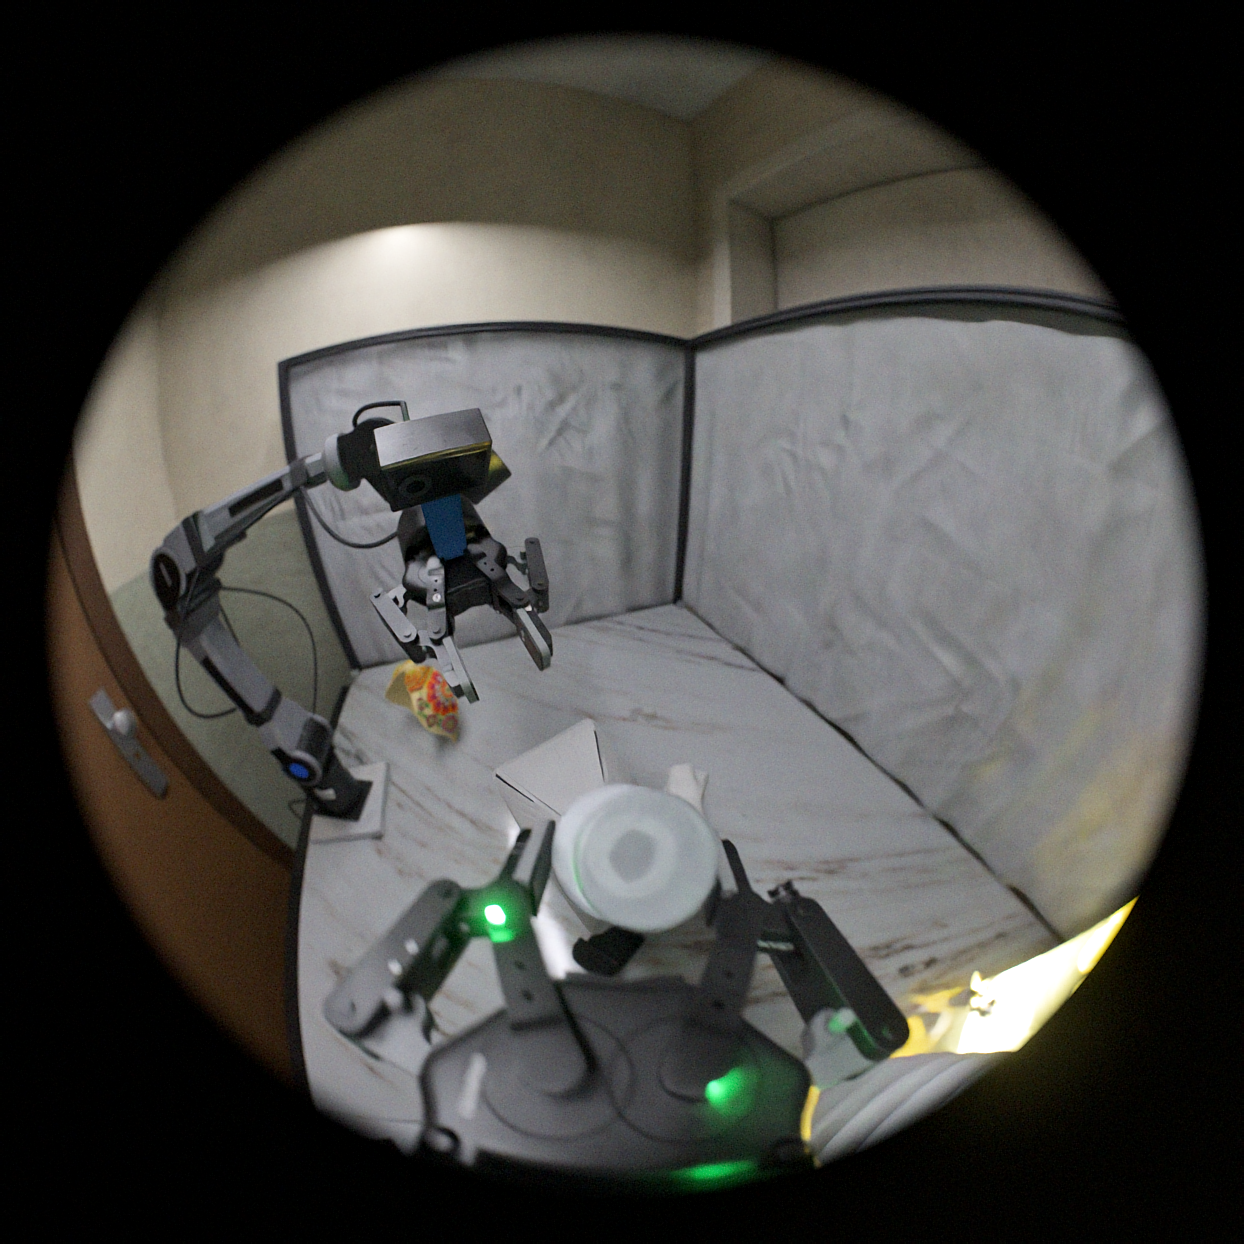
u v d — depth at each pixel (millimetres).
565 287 562
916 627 389
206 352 232
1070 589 168
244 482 431
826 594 529
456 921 69
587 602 897
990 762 274
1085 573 148
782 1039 150
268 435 423
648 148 372
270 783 576
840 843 353
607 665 737
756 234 491
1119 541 103
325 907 232
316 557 523
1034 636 220
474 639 802
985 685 290
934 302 200
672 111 278
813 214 381
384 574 634
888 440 360
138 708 195
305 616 630
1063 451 145
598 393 655
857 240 345
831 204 329
